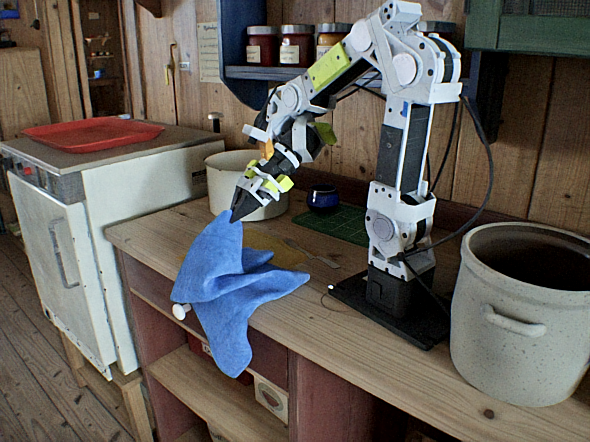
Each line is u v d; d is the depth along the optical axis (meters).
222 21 1.059
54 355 1.817
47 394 1.596
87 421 1.485
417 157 0.615
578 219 0.806
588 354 0.451
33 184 1.099
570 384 0.471
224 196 1.014
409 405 0.523
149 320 1.132
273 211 1.043
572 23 0.459
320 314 0.681
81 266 1.030
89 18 6.529
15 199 1.287
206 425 1.377
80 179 0.974
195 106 1.500
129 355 1.206
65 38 2.248
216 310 0.730
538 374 0.458
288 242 0.919
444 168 0.969
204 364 1.171
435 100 0.536
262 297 0.697
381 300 0.671
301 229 0.995
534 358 0.451
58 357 1.806
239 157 1.171
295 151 0.760
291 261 0.847
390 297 0.654
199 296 0.720
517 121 0.831
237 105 1.359
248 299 0.697
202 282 0.714
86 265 1.039
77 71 2.433
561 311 0.426
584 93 0.735
